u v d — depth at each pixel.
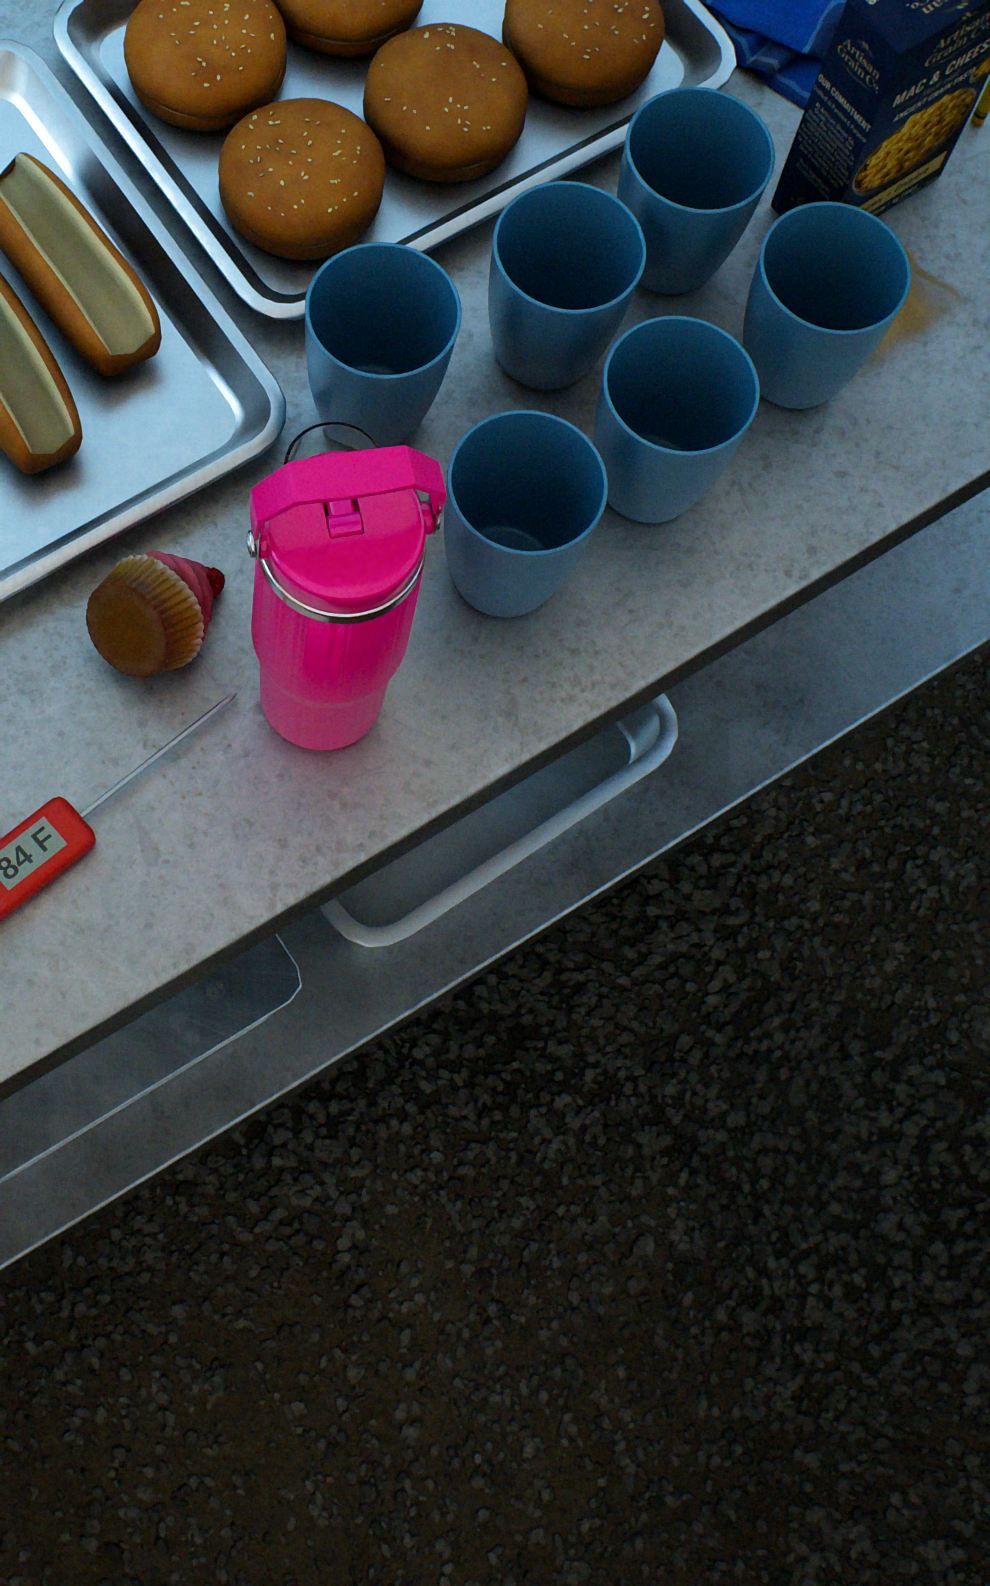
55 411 1.462
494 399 1.508
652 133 1.495
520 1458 2.097
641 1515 2.077
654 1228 2.180
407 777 1.406
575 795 2.055
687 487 1.407
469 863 2.030
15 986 1.354
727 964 2.282
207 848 1.388
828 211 1.439
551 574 1.371
